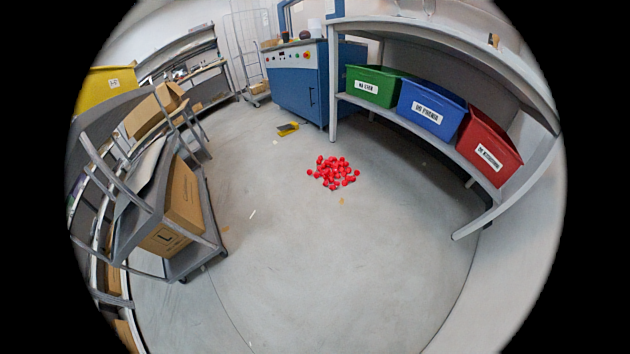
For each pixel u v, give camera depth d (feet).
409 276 1.625
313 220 2.417
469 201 2.232
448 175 2.808
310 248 2.112
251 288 1.683
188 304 1.253
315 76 2.670
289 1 1.877
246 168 3.325
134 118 1.257
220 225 2.379
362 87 2.214
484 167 1.061
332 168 3.144
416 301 1.323
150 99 1.432
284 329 1.278
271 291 1.674
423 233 2.036
